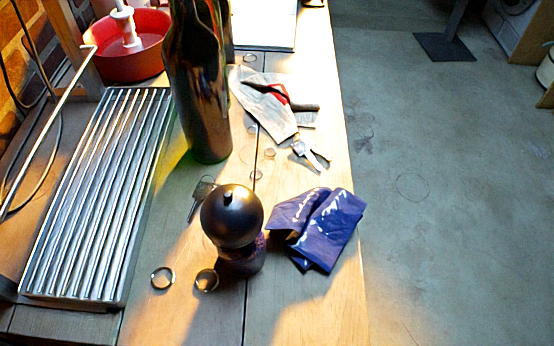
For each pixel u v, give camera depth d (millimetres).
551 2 1835
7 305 400
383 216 1480
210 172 539
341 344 392
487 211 1503
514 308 1236
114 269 435
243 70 670
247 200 351
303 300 423
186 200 507
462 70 2143
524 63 2216
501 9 2289
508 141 1773
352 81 2026
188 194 513
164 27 714
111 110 586
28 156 393
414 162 1665
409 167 1645
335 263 454
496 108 1932
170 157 555
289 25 781
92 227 470
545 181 1614
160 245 462
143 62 630
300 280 439
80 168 532
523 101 1985
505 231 1441
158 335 392
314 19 826
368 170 1629
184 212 495
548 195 1562
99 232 466
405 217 1479
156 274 438
